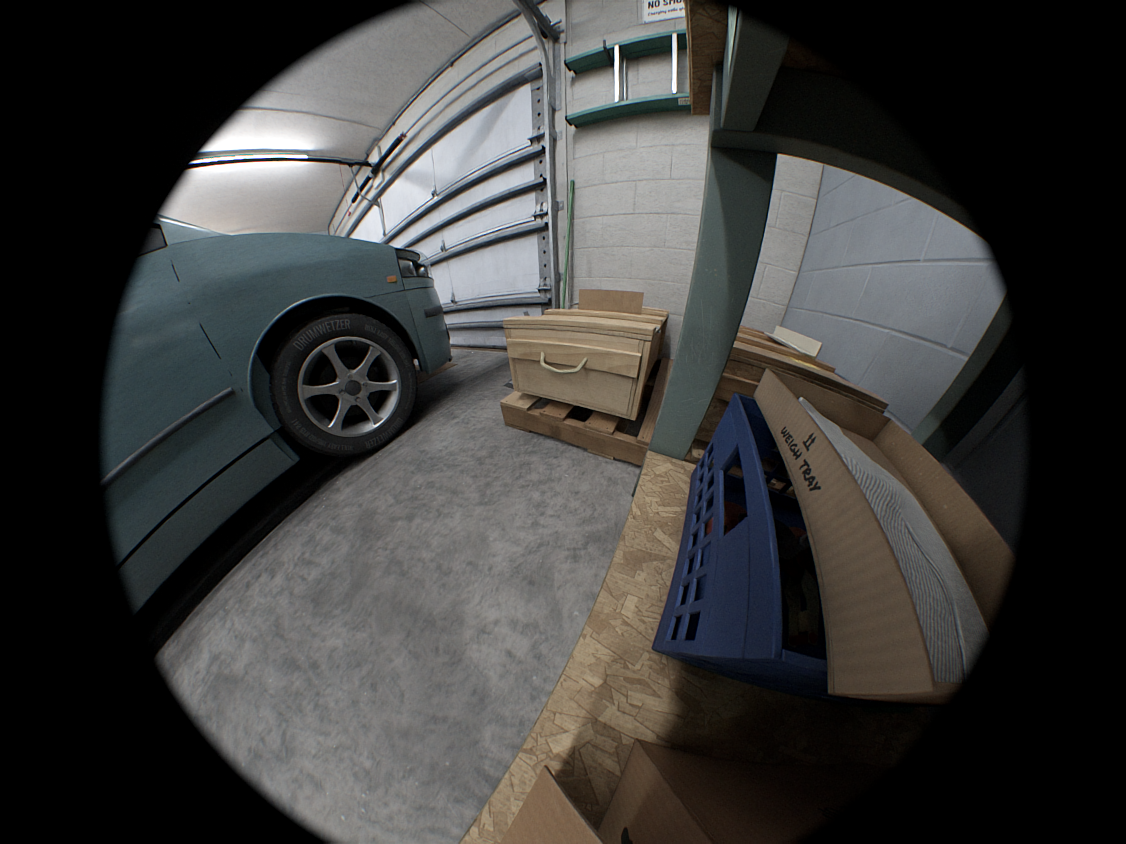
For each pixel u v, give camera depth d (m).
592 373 0.588
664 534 0.301
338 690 0.170
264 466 0.356
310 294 0.350
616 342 0.498
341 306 0.550
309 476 0.626
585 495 0.599
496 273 1.420
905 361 0.183
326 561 0.379
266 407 0.342
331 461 0.706
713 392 0.314
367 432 0.692
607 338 0.503
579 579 0.418
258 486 0.346
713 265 0.205
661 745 0.098
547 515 0.550
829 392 0.180
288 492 0.544
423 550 0.454
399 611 0.331
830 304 0.440
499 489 0.619
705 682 0.141
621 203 0.832
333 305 0.521
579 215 0.965
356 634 0.268
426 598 0.364
